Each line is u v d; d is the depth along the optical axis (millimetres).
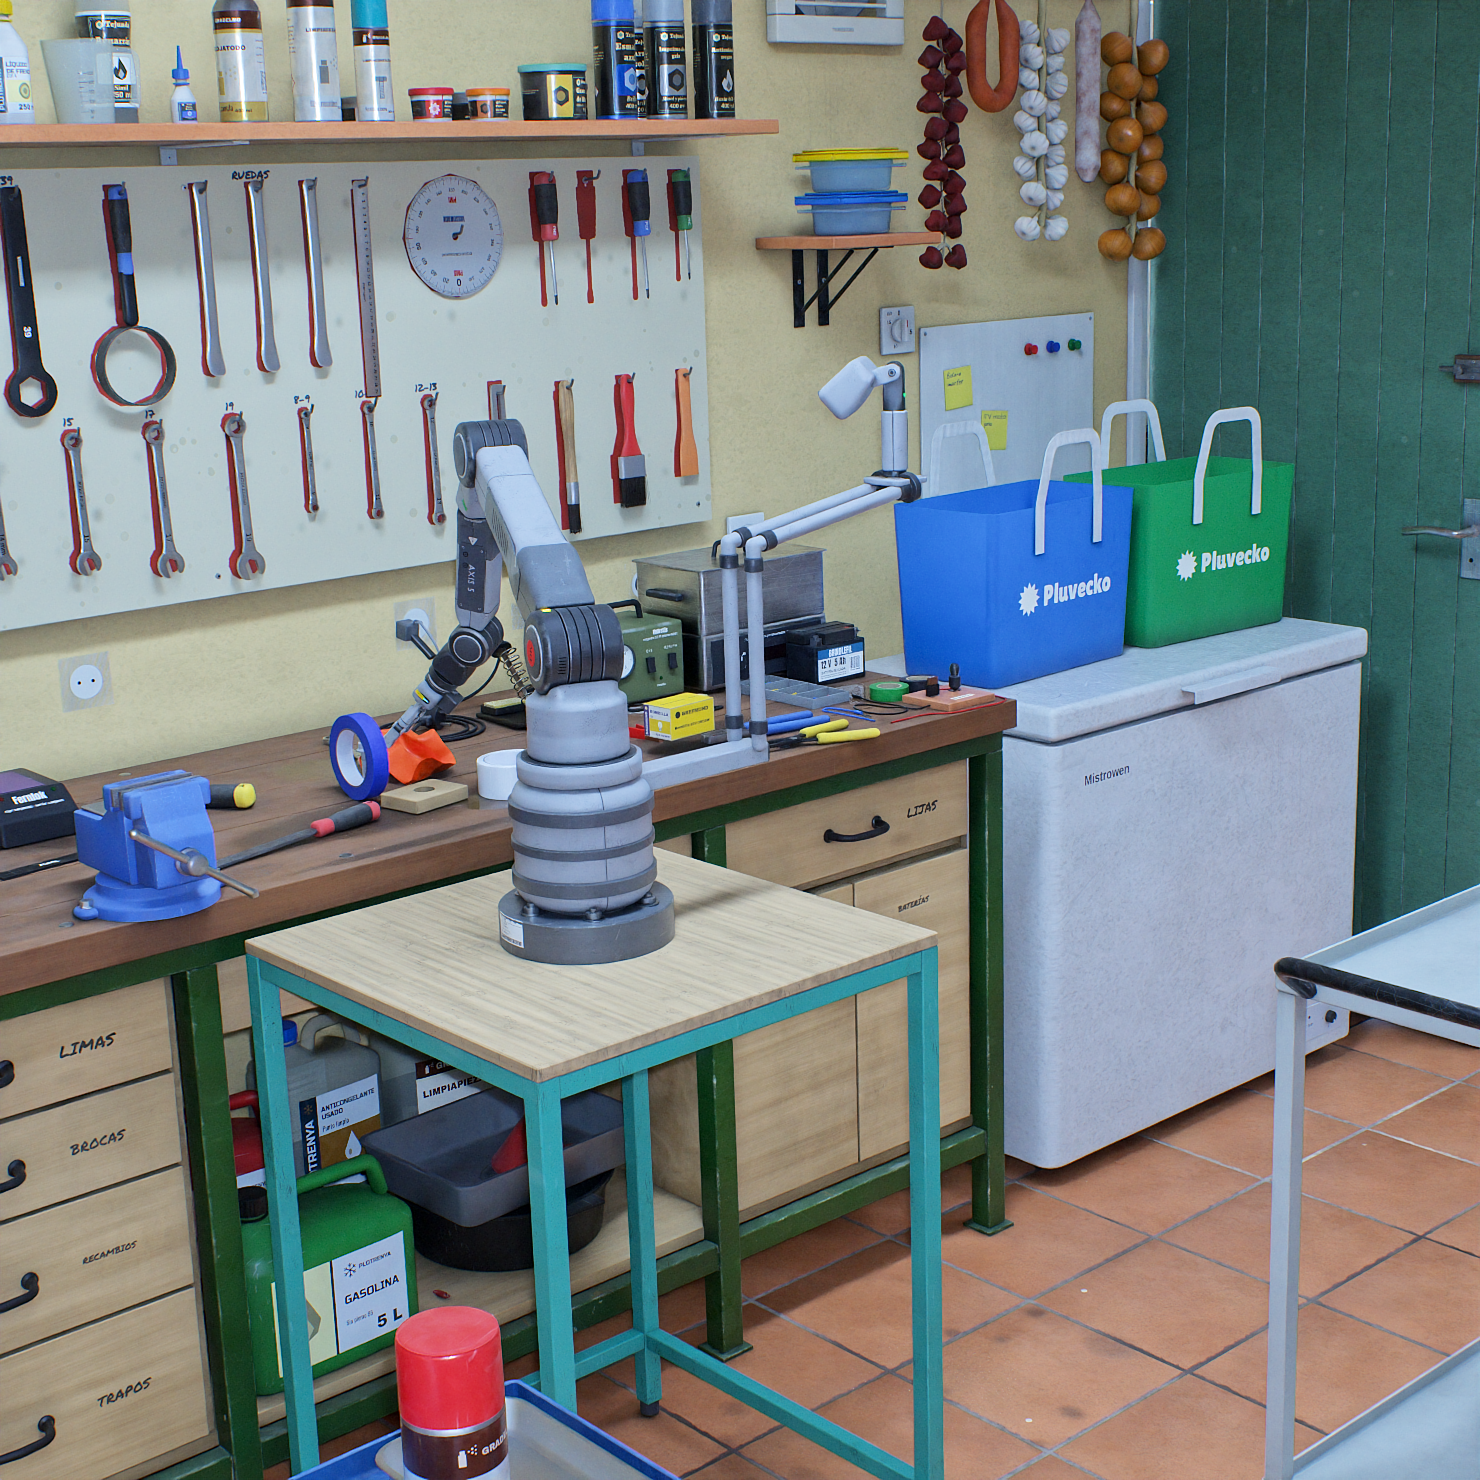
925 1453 2756
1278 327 4447
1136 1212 3784
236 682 3390
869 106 4059
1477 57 4047
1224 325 4536
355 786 3041
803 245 3840
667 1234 3313
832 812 3360
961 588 3802
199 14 3183
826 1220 3465
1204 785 3966
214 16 3016
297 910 2703
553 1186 2279
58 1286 2630
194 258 3192
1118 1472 3028
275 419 3318
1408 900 4476
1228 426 4574
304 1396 2790
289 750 3338
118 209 3080
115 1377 2700
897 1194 3880
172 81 3172
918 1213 2685
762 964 2520
